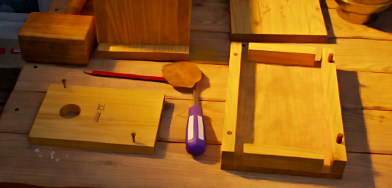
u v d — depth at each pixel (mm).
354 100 951
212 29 1092
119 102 914
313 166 815
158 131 886
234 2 1124
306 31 1057
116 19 990
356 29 1095
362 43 1064
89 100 917
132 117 890
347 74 999
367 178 831
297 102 928
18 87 966
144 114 895
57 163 845
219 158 856
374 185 822
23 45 985
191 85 953
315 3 1124
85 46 976
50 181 825
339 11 1121
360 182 826
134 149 855
